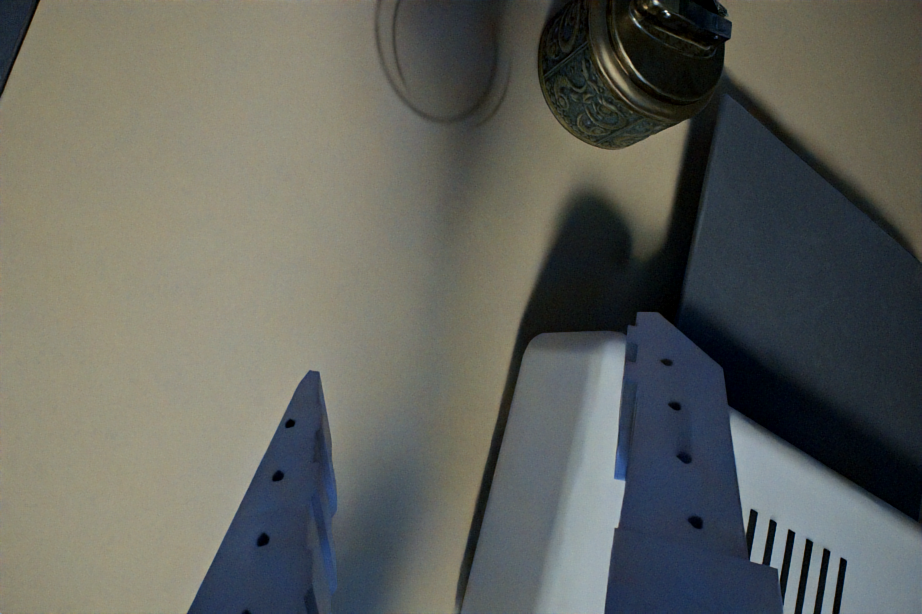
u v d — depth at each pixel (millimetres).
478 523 285
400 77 279
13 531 214
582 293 314
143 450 231
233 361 245
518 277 299
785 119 380
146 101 236
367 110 272
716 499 82
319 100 263
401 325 274
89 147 228
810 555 261
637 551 65
